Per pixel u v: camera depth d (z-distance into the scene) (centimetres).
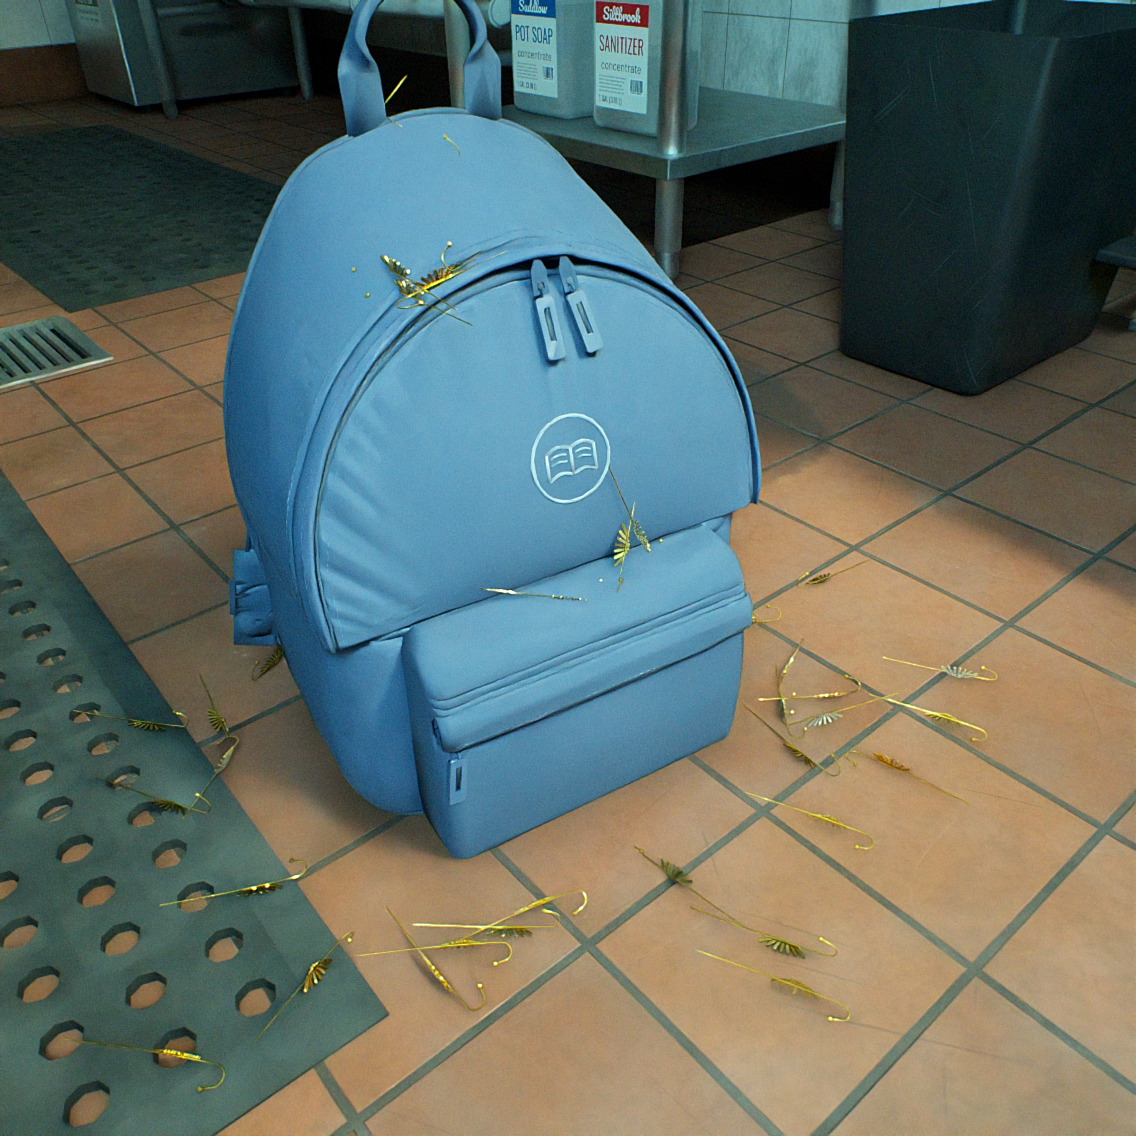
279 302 53.7
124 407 117.8
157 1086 49.1
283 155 234.6
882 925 56.9
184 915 57.4
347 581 52.7
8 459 107.2
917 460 103.3
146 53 277.2
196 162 226.4
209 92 292.2
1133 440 106.2
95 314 145.0
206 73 289.5
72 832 62.7
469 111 58.4
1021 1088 49.0
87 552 91.4
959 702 72.4
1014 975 54.1
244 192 202.5
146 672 76.9
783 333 133.8
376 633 54.6
